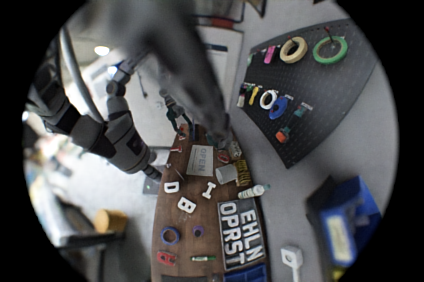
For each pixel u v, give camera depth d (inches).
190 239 9.03
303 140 7.15
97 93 18.03
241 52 20.72
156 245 6.39
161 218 11.24
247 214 12.89
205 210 14.20
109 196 25.59
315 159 5.37
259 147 18.80
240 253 6.40
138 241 14.61
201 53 2.90
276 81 10.42
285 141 9.67
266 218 11.33
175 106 18.71
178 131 22.52
